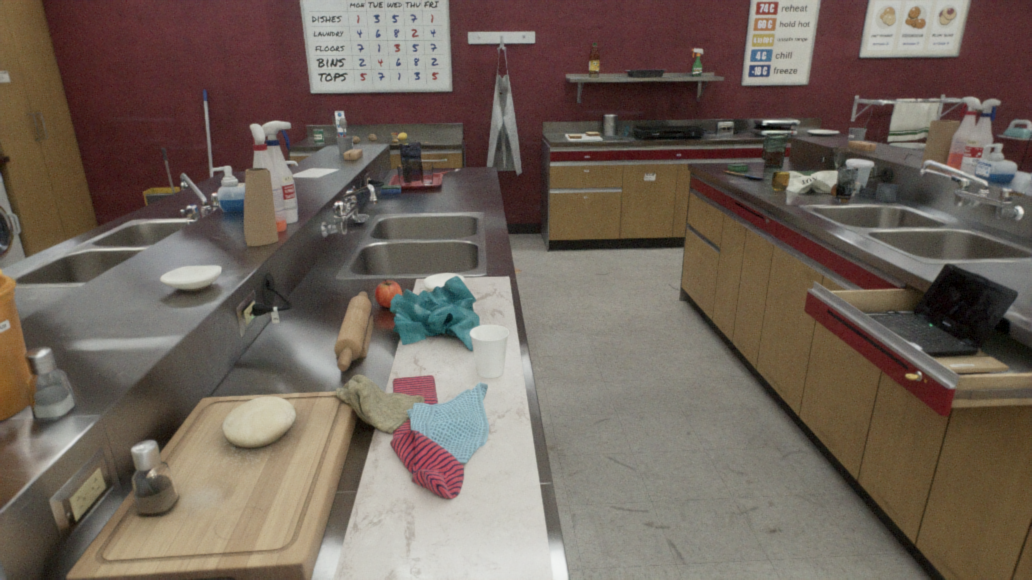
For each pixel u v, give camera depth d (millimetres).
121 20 5035
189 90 5246
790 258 2656
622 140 4990
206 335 1210
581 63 5342
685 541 2097
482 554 818
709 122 5552
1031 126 5245
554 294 4318
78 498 810
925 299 1768
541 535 850
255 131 1715
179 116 5313
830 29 5357
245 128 5376
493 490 940
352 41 5172
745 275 3117
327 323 1550
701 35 5316
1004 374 1404
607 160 5027
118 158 5405
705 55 5375
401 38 5185
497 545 833
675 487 2362
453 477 947
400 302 1486
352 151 3188
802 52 5399
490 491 938
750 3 5238
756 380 3139
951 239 2338
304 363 1345
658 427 2747
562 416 2840
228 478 906
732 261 3275
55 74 5062
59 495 779
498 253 2099
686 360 3355
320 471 922
